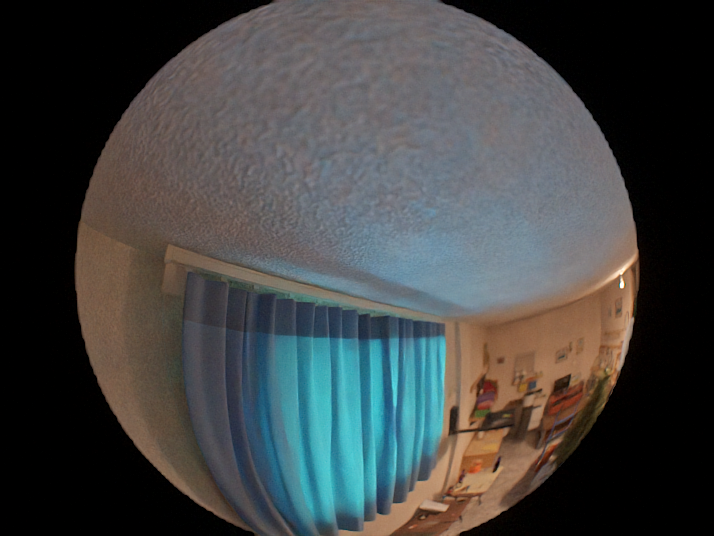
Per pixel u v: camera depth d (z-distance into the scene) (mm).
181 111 74
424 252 321
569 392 2005
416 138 132
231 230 236
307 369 377
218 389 236
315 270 379
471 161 148
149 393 188
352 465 374
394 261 352
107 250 165
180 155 113
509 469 1376
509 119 97
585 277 587
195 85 60
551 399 2309
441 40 52
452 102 98
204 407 210
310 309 411
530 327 3355
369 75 85
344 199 201
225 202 185
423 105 104
